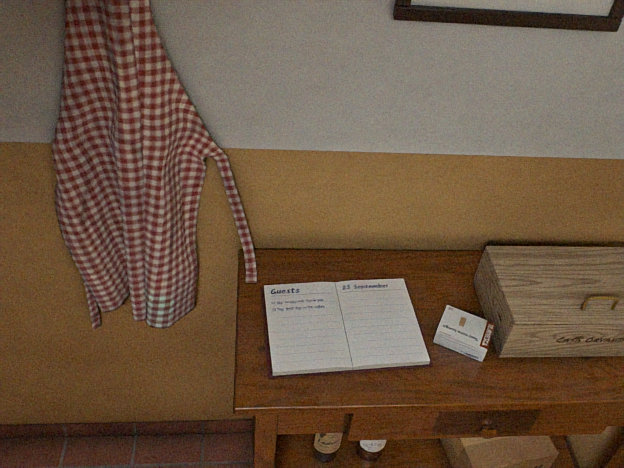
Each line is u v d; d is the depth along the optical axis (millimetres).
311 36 1065
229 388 1749
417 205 1342
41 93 1097
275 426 1170
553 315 1149
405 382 1141
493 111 1196
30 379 1650
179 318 1383
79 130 1085
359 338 1187
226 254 1397
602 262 1268
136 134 1069
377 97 1155
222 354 1642
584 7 1058
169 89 1068
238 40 1059
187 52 1067
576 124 1232
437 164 1271
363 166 1260
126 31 954
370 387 1126
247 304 1245
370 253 1385
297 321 1205
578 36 1104
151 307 1311
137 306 1331
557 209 1382
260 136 1193
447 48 1100
